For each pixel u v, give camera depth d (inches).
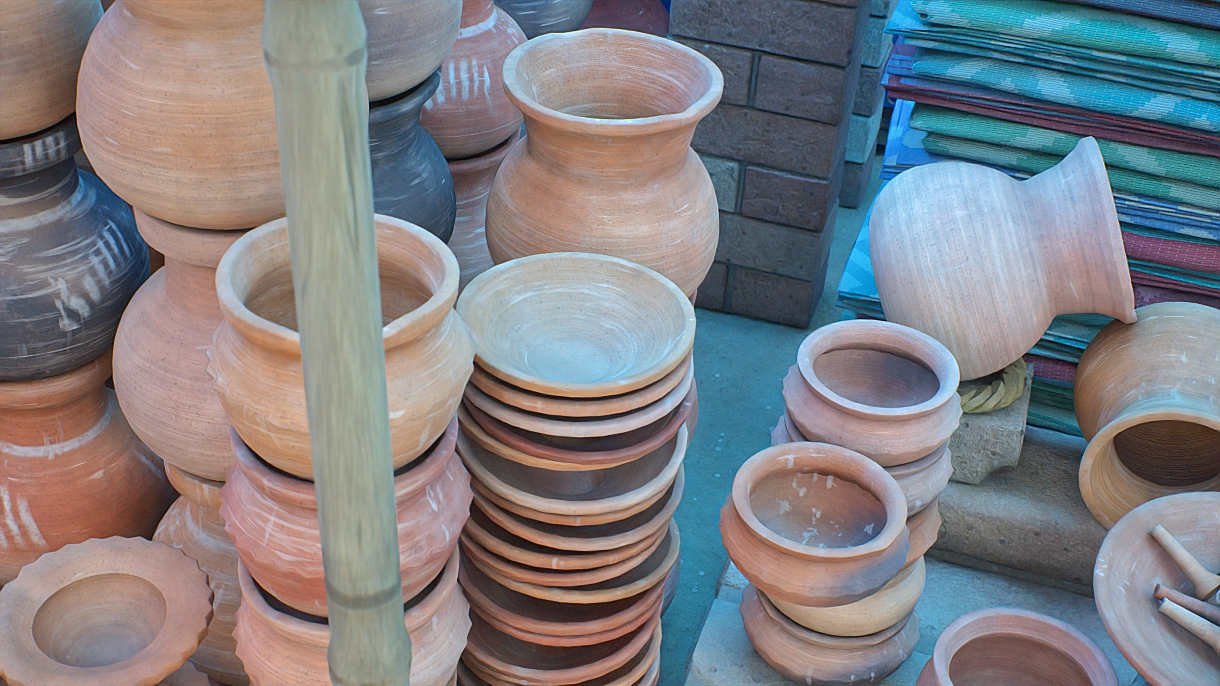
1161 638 47.17
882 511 45.60
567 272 46.64
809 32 72.58
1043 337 62.74
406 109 50.19
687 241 50.52
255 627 43.20
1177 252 59.12
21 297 46.54
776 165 76.73
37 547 51.60
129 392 46.06
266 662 42.88
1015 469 59.38
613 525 46.86
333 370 28.56
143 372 45.49
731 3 72.96
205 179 40.70
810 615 51.17
